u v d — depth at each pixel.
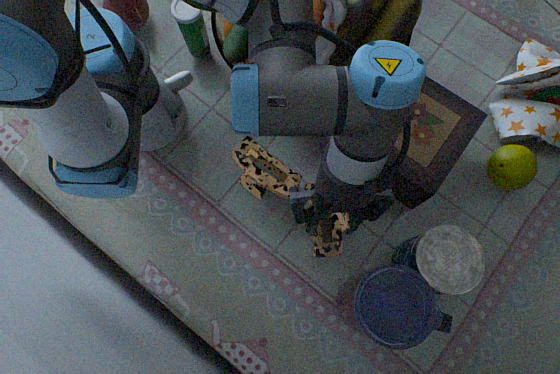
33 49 0.222
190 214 0.612
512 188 0.584
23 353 0.154
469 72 0.680
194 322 0.568
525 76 0.595
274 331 0.568
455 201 0.621
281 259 0.595
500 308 0.579
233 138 0.645
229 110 0.658
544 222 0.613
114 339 0.421
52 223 0.650
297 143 0.643
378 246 0.601
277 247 0.600
